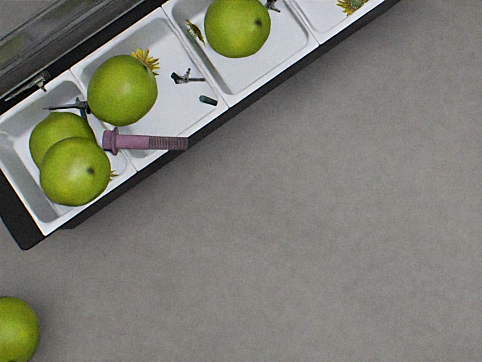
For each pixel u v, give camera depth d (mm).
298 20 1249
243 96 1235
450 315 1294
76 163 1170
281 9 1317
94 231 1304
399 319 1293
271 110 1321
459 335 1292
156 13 1245
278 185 1311
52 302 1295
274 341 1290
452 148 1316
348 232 1305
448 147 1316
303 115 1320
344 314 1294
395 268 1300
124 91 1208
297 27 1314
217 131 1318
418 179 1312
